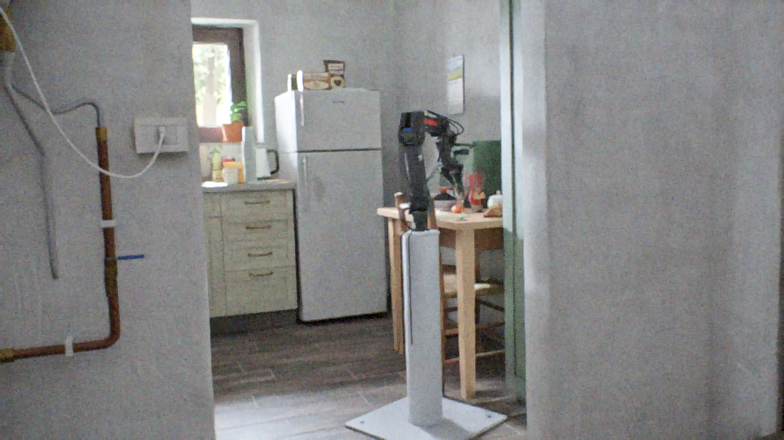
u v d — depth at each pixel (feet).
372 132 13.848
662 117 7.083
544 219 6.747
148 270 5.400
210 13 14.461
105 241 5.077
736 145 7.442
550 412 6.894
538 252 6.872
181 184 5.433
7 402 5.113
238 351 12.131
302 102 13.095
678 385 7.452
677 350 7.408
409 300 8.328
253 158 13.181
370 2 15.679
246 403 9.514
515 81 8.522
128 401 5.421
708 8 7.199
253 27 15.018
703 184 7.363
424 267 8.218
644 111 6.995
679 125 7.164
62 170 5.124
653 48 6.974
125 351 5.384
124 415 5.419
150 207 5.362
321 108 13.433
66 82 5.088
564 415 6.928
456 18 12.908
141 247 5.366
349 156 13.714
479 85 12.250
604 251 6.960
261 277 13.369
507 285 8.980
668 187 7.198
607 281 7.002
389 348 12.022
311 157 13.438
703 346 7.537
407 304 8.369
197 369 5.603
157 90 5.317
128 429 5.438
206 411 5.651
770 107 7.575
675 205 7.260
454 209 10.257
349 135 13.680
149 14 5.249
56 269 5.058
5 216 5.013
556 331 6.820
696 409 7.572
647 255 7.161
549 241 6.718
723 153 7.383
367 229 13.972
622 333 7.123
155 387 5.494
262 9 14.834
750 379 7.792
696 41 7.165
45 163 4.968
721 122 7.330
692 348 7.482
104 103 5.191
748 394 7.792
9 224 5.026
